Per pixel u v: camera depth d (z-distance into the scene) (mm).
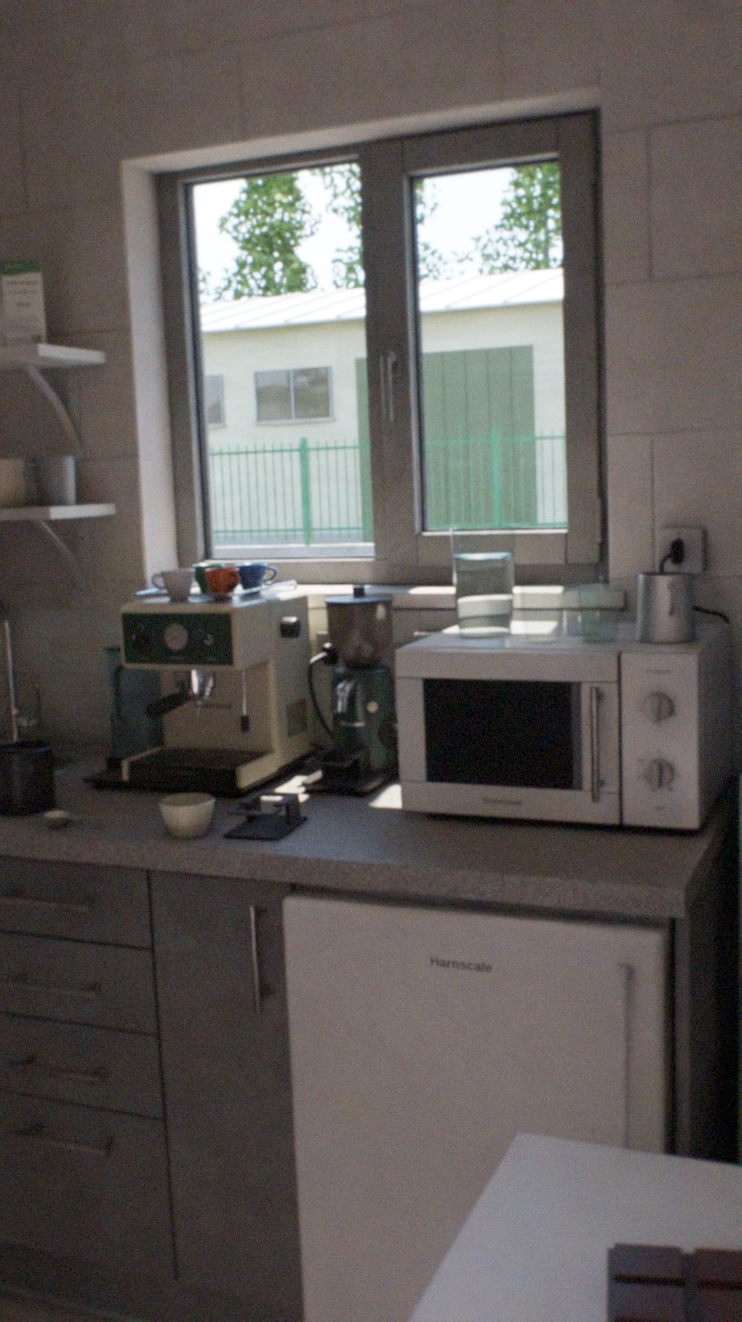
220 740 2340
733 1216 1210
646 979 1666
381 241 2429
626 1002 1639
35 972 2113
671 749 1845
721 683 2036
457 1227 1825
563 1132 1741
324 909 1832
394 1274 1876
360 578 2569
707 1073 1874
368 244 2463
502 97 2207
